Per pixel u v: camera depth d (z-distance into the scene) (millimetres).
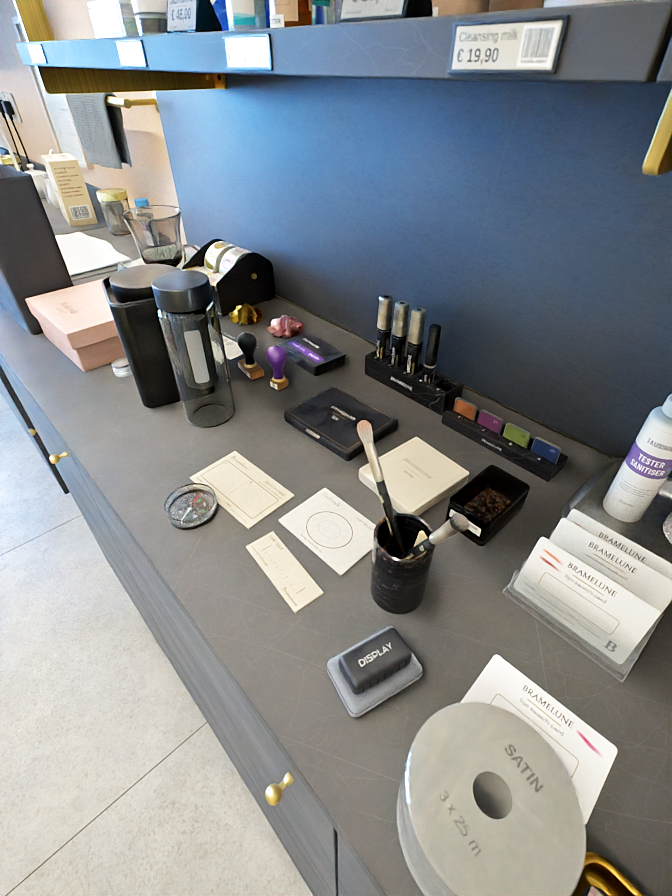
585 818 280
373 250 666
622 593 337
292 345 707
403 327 601
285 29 273
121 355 711
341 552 429
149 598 695
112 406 616
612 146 408
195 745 1095
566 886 213
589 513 462
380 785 293
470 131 492
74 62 494
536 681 342
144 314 537
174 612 492
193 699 1082
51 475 1809
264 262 839
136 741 1102
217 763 1067
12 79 1550
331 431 550
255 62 299
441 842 224
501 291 545
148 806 1008
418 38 218
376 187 614
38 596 1401
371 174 611
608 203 428
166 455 539
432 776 244
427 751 253
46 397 633
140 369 573
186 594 398
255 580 408
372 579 379
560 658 355
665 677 344
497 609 386
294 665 351
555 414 563
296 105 656
